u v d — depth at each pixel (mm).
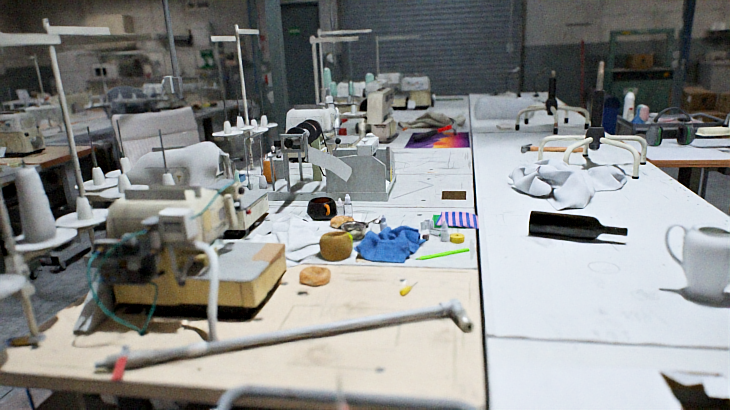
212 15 9761
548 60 9018
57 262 3524
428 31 9160
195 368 1075
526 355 1087
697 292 1280
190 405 2183
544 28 8876
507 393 973
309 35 9587
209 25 9748
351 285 1407
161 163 1766
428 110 4699
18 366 1110
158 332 1218
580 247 1615
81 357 1132
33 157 3492
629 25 8643
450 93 9385
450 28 9081
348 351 1109
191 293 1274
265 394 914
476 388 974
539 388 982
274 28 3483
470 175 2456
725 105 6443
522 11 8768
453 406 858
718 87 8146
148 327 1242
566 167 2176
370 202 2118
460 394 960
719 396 952
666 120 3863
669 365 1033
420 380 1004
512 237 1719
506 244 1664
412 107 4797
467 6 8937
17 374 1090
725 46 8504
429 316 1233
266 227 1884
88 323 1224
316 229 1805
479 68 9182
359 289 1383
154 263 1249
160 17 9943
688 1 5691
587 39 8816
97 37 1478
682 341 1111
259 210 1887
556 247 1623
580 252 1579
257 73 6805
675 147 2885
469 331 1163
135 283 1220
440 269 1479
